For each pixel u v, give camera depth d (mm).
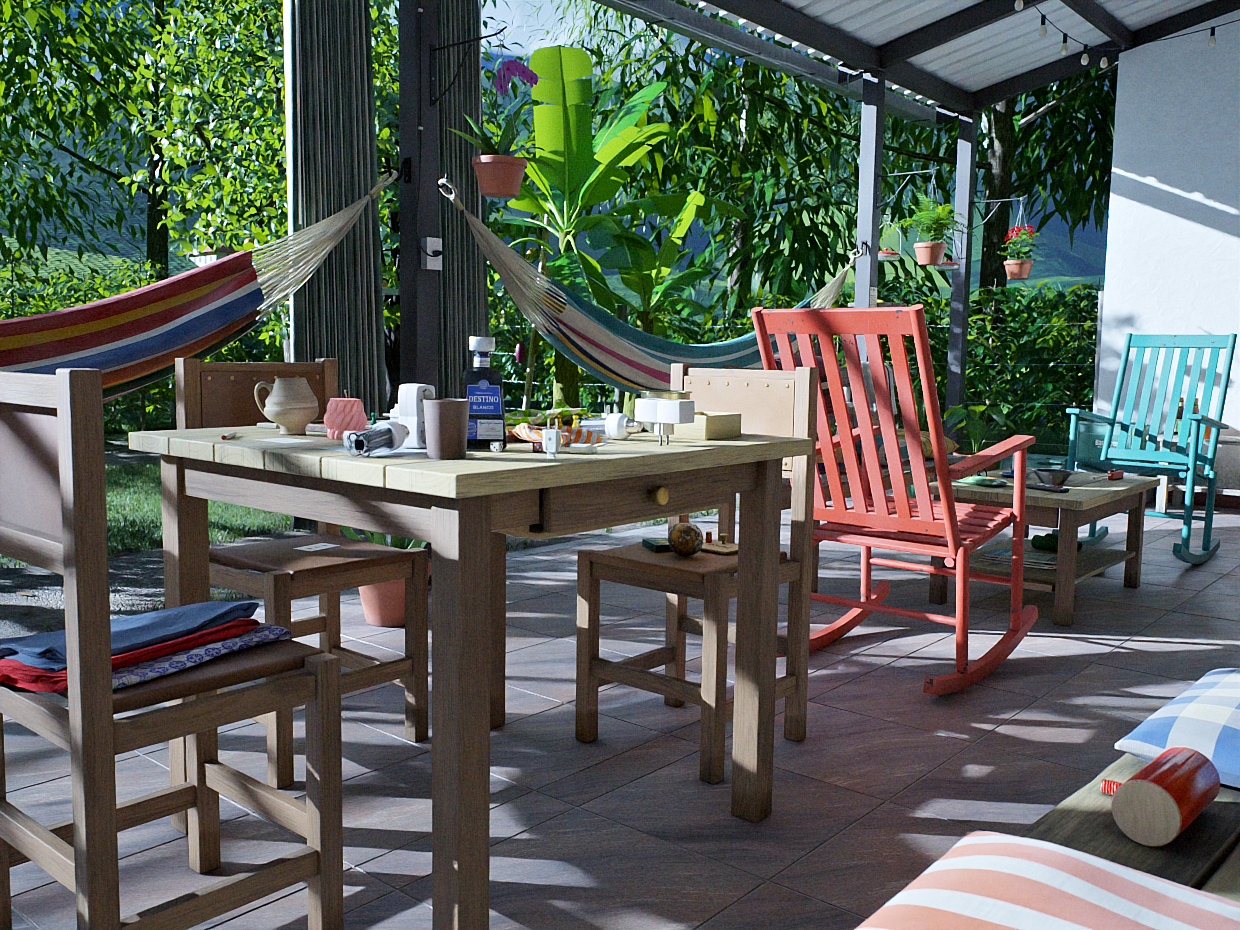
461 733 1490
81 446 1304
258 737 2525
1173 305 6783
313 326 3833
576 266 8557
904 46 6365
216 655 1573
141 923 1420
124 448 9301
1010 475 4183
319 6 3785
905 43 6360
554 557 4750
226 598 3839
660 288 8909
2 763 1606
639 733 2592
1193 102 6634
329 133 3839
